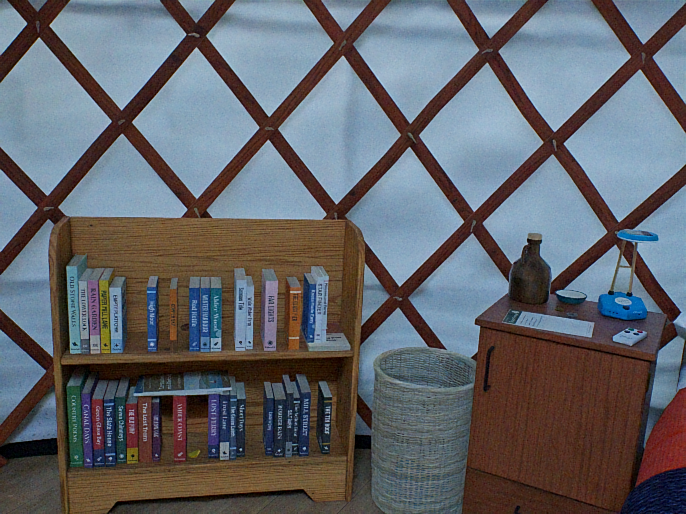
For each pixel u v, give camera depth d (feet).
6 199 6.444
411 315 7.053
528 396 5.560
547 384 5.466
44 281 6.696
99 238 6.207
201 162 6.728
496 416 5.726
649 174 6.533
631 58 6.204
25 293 6.678
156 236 6.301
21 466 6.910
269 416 6.337
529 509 5.730
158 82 6.344
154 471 6.139
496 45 6.363
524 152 6.721
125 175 6.643
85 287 5.730
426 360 6.892
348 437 6.451
